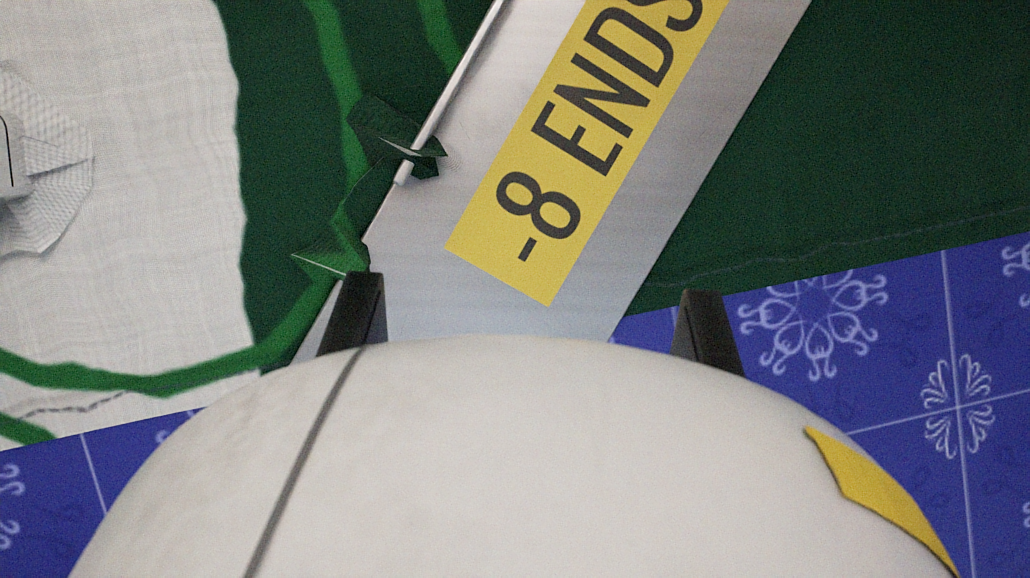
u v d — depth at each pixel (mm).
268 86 166
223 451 54
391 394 54
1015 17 183
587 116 172
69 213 163
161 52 163
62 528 176
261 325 174
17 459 173
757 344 189
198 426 60
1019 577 208
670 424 52
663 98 173
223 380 175
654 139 174
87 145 161
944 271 192
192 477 53
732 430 54
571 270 177
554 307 178
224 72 165
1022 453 202
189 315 172
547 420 51
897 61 182
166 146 165
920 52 182
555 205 174
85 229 165
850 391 194
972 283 193
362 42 167
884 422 196
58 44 160
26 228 160
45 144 157
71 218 164
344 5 166
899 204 187
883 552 50
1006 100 186
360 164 169
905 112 184
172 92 164
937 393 197
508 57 168
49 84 160
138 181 165
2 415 170
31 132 157
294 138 167
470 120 169
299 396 56
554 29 168
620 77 171
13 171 152
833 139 183
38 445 173
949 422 198
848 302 190
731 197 182
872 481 56
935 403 197
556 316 178
